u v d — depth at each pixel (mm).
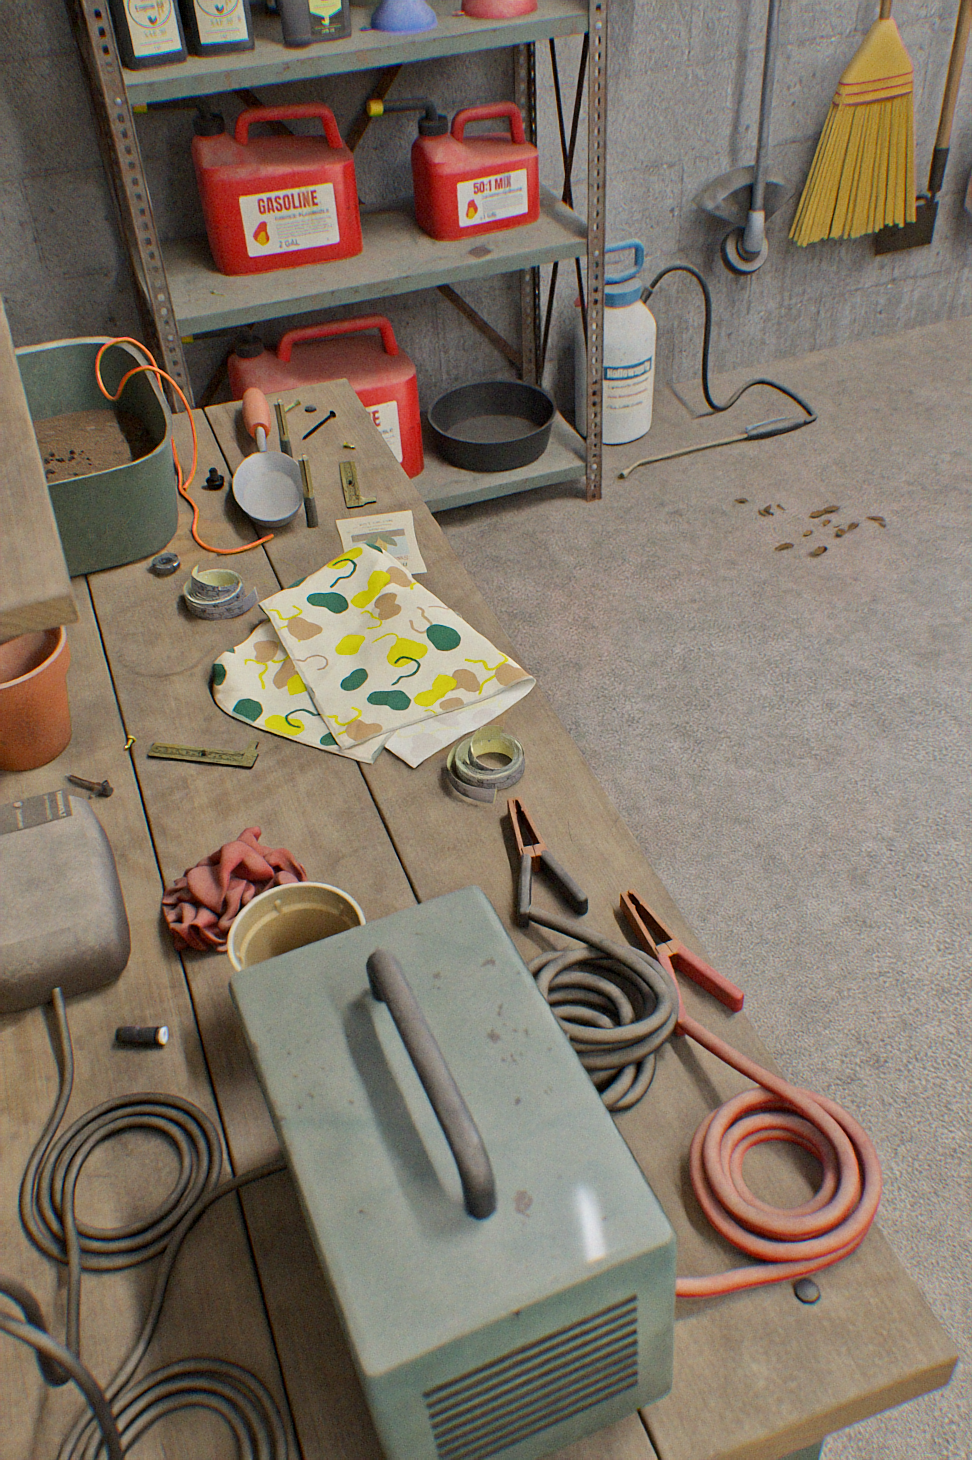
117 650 1310
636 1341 689
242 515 1479
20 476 739
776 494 3064
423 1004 749
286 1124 701
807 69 3068
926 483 3065
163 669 1285
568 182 2790
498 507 3083
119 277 2829
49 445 1508
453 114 2857
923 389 3382
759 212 3076
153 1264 844
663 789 2379
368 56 2334
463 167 2627
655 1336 698
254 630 1304
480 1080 710
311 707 1226
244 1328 811
